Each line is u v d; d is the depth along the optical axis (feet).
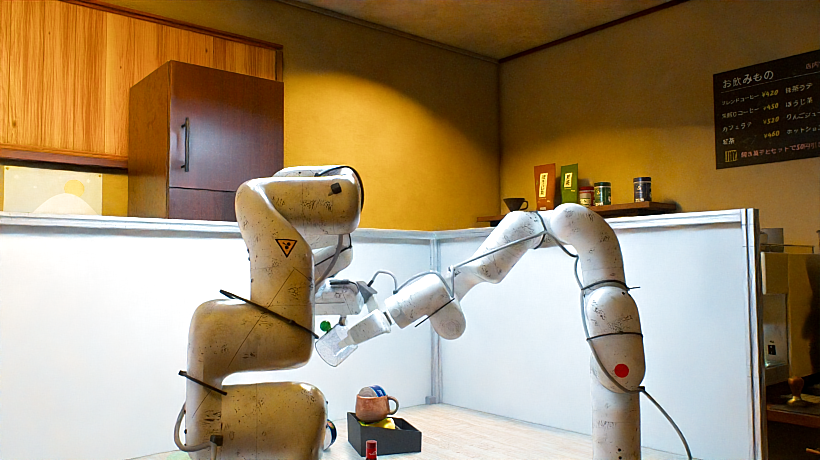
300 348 2.691
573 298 6.663
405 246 7.947
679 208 9.246
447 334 4.730
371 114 10.112
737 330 5.422
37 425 5.295
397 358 7.784
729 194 8.709
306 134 9.349
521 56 11.595
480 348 7.624
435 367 8.054
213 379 2.587
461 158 11.316
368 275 7.558
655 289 5.986
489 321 7.529
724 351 5.497
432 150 10.891
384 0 9.323
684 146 9.216
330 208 2.956
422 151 10.748
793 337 7.075
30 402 5.271
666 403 5.872
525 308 7.133
